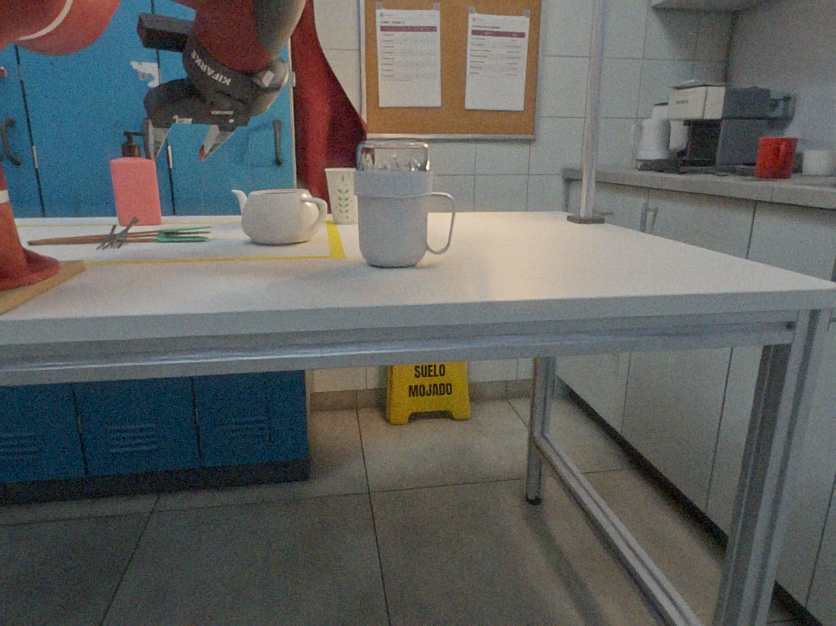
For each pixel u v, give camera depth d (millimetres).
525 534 1469
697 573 1336
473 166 2004
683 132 1898
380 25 1822
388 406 2062
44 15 579
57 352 541
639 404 1660
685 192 1416
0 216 588
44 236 994
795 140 1316
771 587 768
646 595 1014
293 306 560
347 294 607
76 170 1349
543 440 1497
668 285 653
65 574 1325
